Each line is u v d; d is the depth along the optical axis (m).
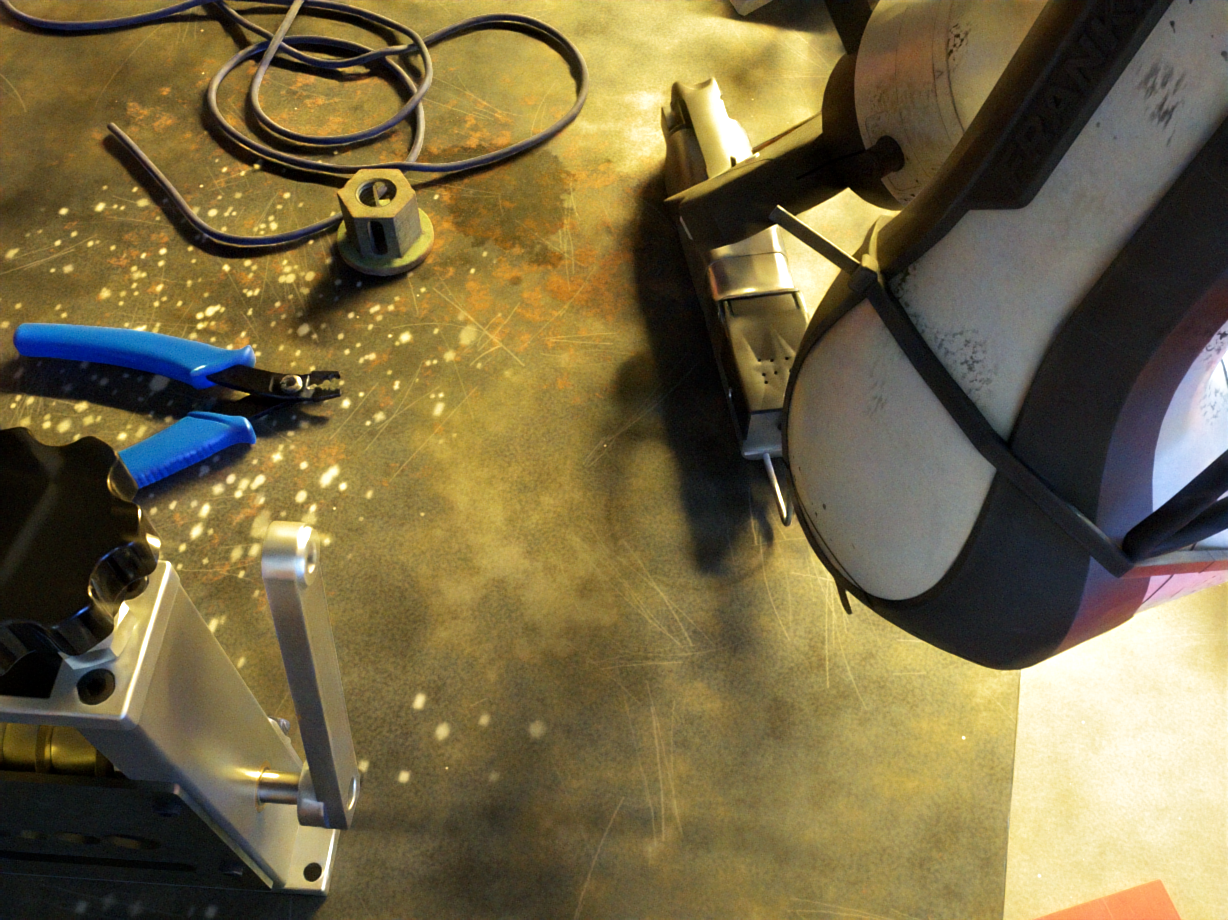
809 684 0.448
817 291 0.557
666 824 0.418
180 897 0.401
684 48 0.654
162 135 0.607
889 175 0.359
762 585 0.471
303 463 0.499
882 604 0.256
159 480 0.493
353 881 0.405
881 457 0.239
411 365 0.528
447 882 0.406
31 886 0.402
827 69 0.647
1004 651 0.247
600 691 0.445
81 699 0.261
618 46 0.654
